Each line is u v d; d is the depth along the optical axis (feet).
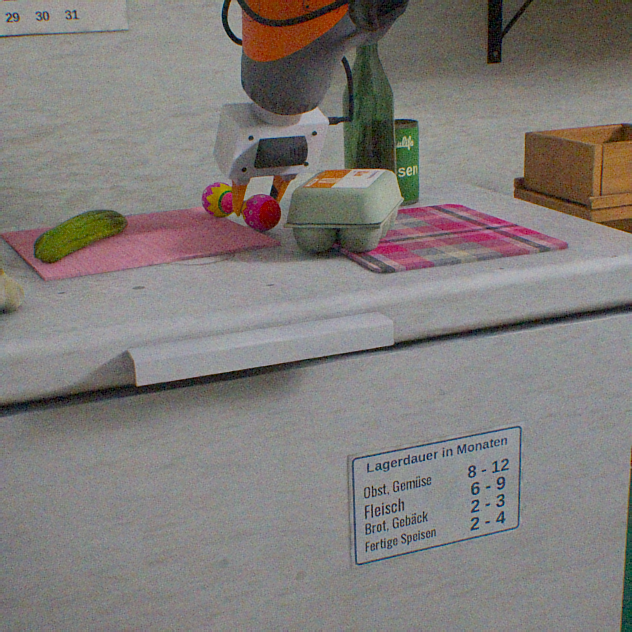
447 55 5.152
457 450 3.378
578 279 3.340
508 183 5.483
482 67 5.238
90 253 3.700
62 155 4.637
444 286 3.185
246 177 3.797
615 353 3.496
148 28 4.611
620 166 4.446
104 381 2.879
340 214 3.458
